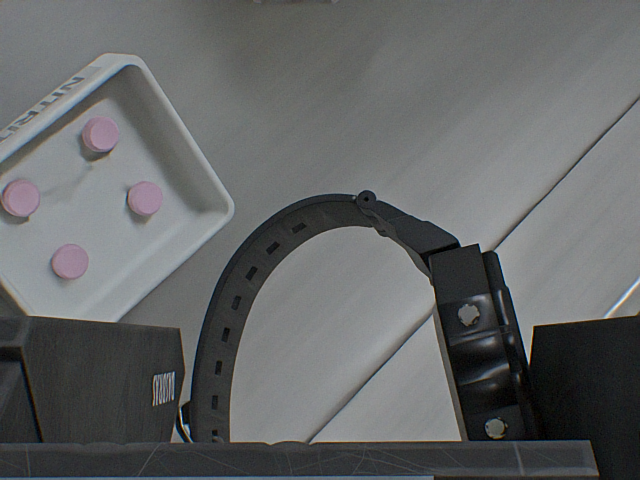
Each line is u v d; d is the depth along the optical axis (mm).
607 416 137
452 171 452
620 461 130
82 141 345
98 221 354
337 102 409
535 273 448
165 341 180
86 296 356
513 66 463
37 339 108
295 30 391
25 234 339
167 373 182
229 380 212
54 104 325
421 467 86
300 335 419
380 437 412
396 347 452
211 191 366
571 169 499
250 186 391
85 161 347
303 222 206
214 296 197
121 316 347
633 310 416
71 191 346
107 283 360
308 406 428
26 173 336
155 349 171
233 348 212
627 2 501
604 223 453
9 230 336
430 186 446
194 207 375
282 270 407
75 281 353
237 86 380
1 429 98
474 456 87
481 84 453
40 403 109
